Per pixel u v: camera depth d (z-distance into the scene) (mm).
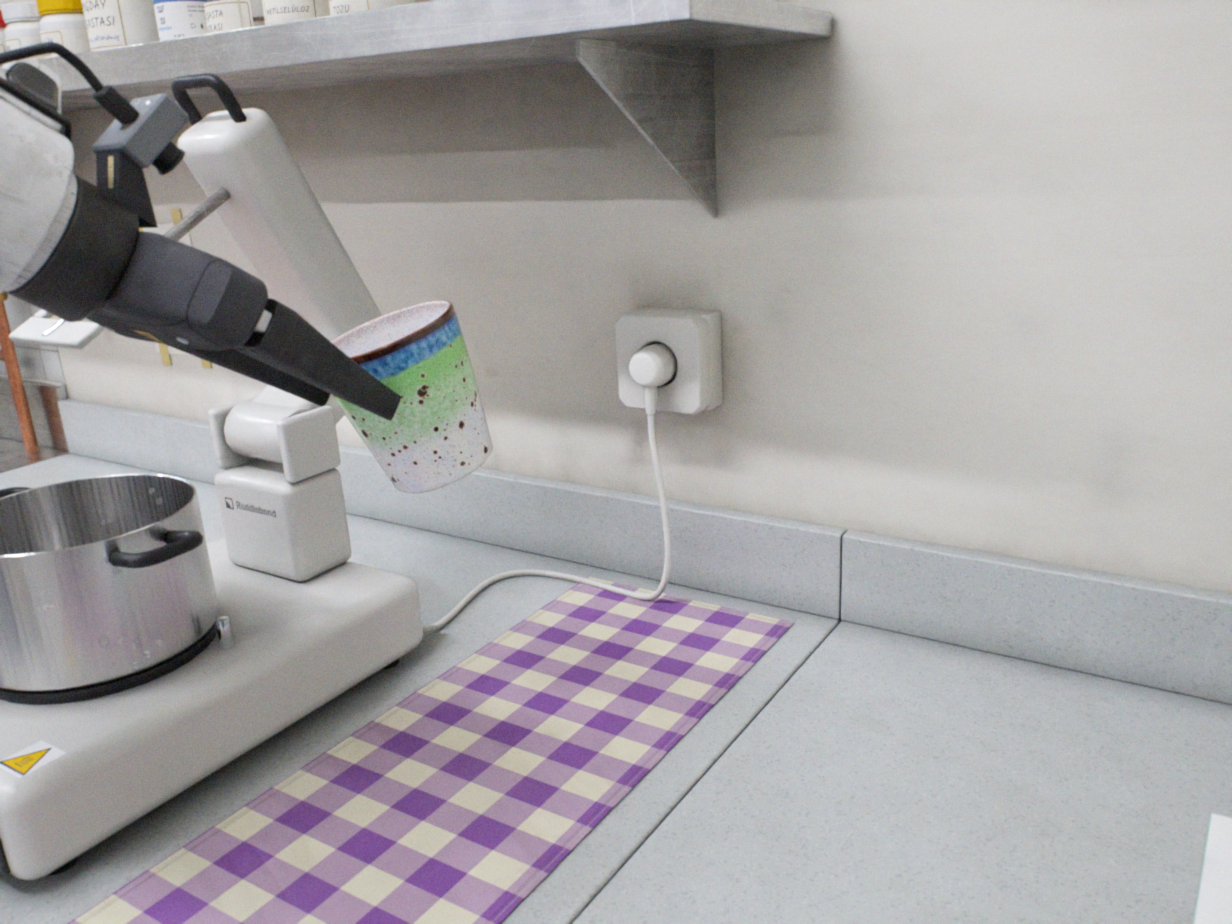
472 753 716
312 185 1100
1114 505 750
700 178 820
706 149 823
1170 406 711
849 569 862
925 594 831
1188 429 709
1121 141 680
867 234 790
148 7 1047
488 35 661
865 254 796
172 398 1357
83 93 962
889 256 786
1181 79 652
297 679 738
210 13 957
